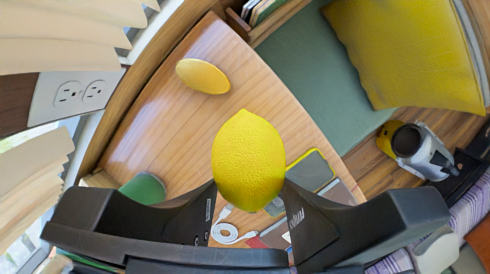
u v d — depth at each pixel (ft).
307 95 1.620
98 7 0.217
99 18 0.286
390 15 0.711
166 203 0.264
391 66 1.008
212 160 0.418
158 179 1.060
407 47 0.777
